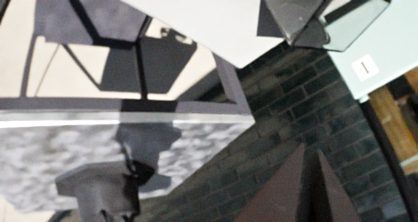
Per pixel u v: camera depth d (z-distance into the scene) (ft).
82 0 1.730
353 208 0.245
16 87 2.877
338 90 4.174
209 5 0.719
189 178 5.688
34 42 1.943
